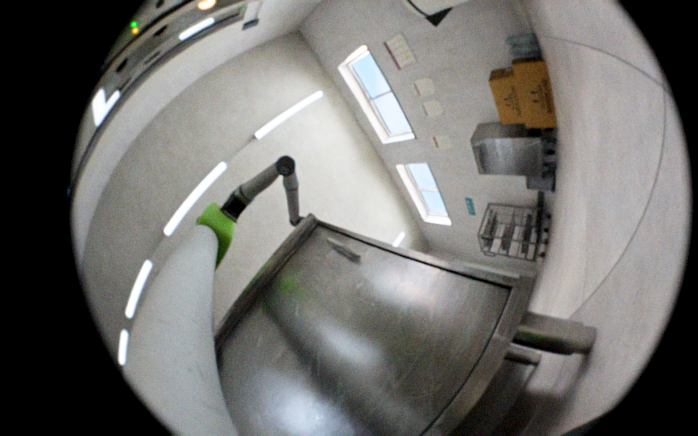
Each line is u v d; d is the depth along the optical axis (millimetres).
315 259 543
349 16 1699
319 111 2717
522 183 2153
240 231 2097
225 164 1877
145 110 771
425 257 361
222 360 374
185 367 68
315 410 194
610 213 172
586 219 336
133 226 930
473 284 278
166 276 173
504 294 236
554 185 1551
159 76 640
